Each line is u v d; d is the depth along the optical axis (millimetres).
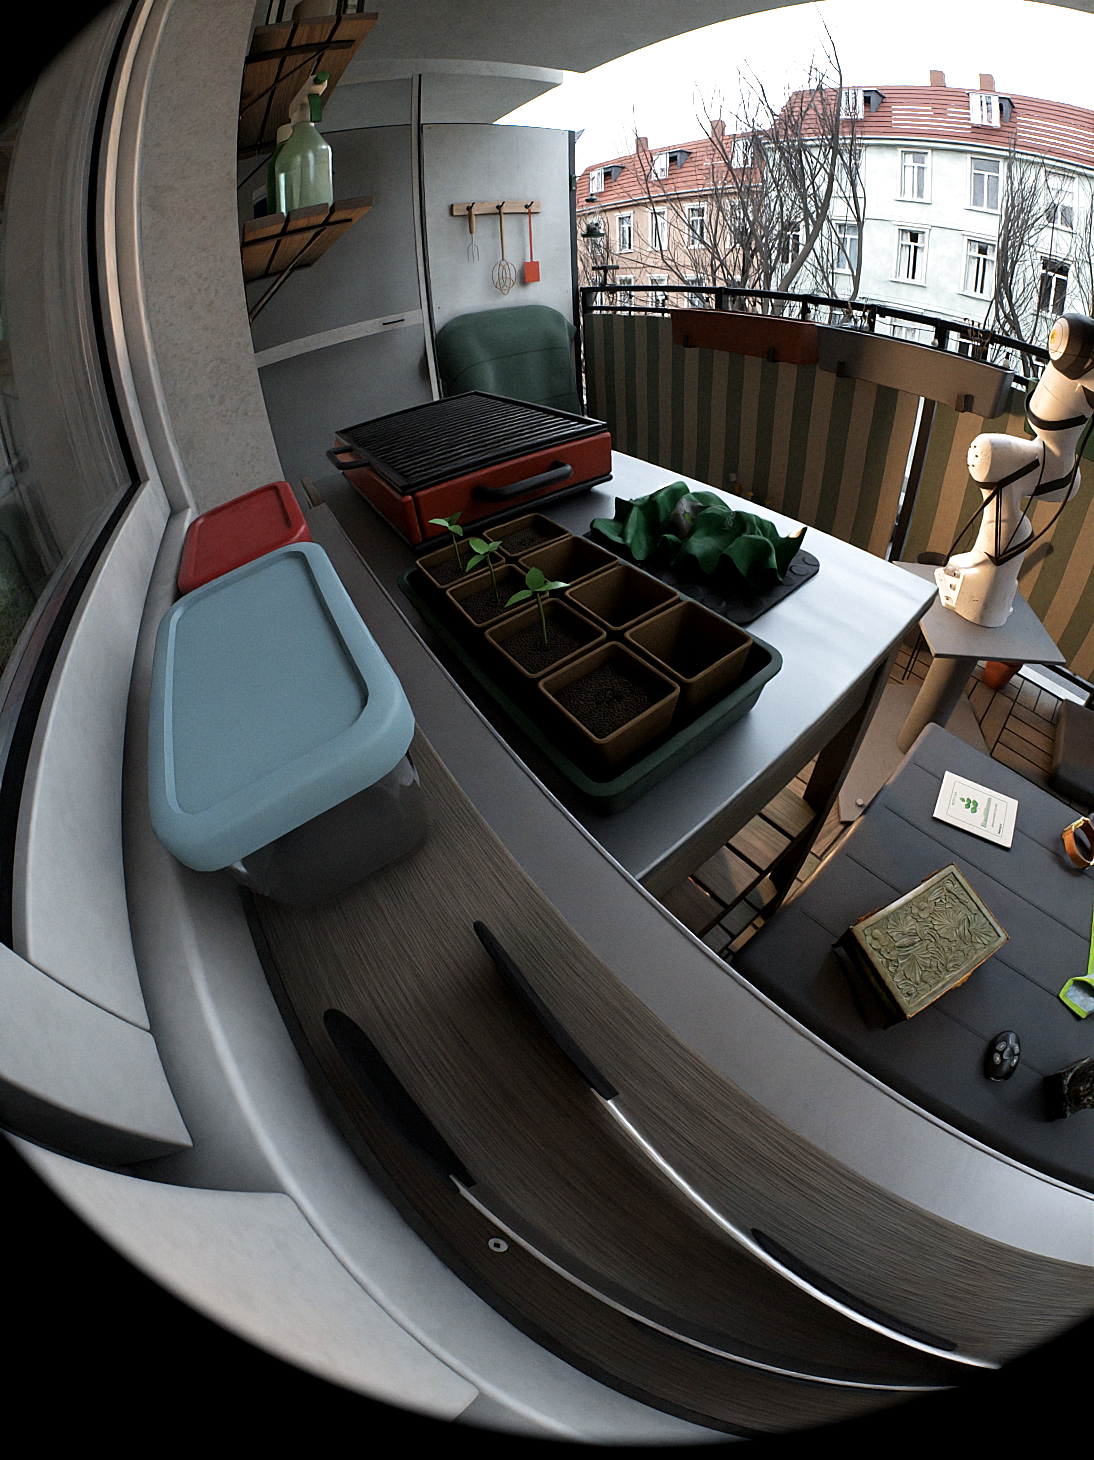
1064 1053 267
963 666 1025
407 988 132
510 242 1896
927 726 656
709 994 162
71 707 101
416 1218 74
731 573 478
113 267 183
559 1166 88
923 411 1398
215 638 167
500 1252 59
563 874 205
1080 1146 167
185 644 163
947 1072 295
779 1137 95
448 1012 127
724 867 612
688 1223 72
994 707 1376
